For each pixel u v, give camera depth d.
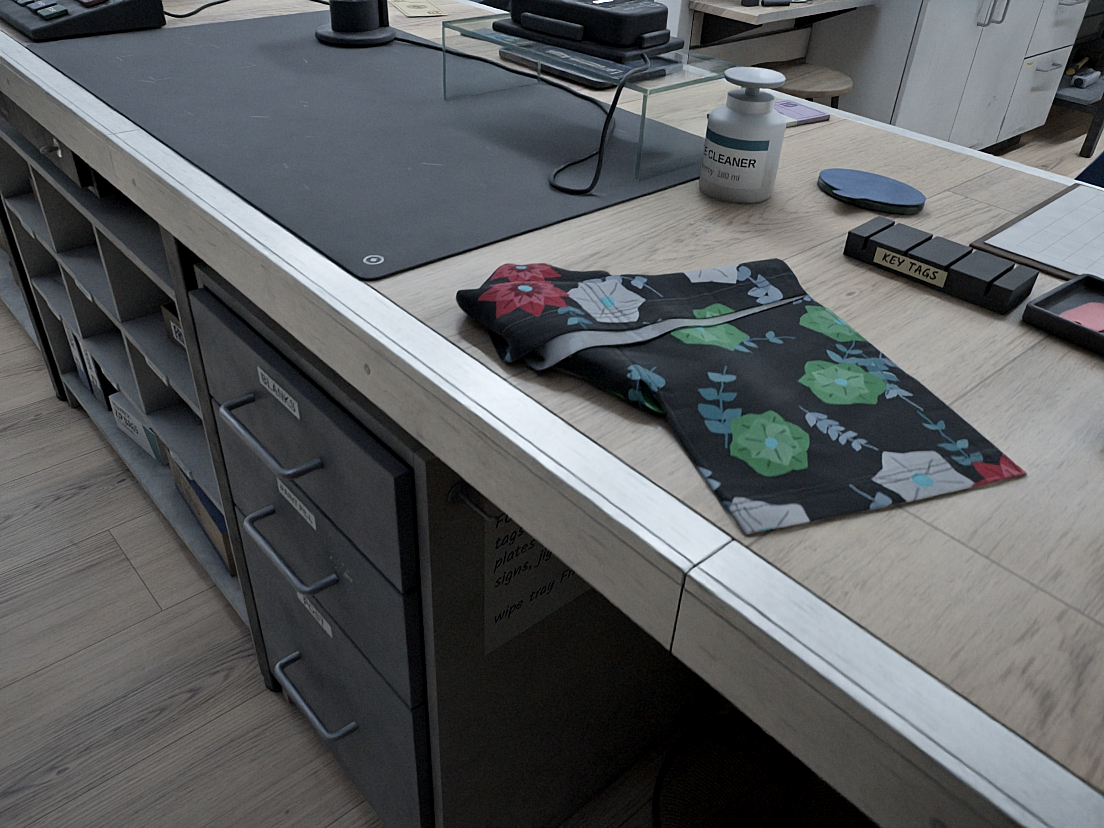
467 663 0.816
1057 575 0.410
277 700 1.293
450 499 0.684
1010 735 0.337
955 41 2.739
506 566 0.783
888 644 0.372
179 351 1.194
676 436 0.486
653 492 0.446
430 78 1.042
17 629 1.378
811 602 0.389
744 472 0.459
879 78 2.715
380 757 0.959
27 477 1.672
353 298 0.599
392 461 0.676
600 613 0.948
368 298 0.600
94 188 1.115
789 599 0.390
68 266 1.382
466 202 0.737
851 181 0.799
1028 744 0.336
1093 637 0.380
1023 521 0.440
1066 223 0.750
